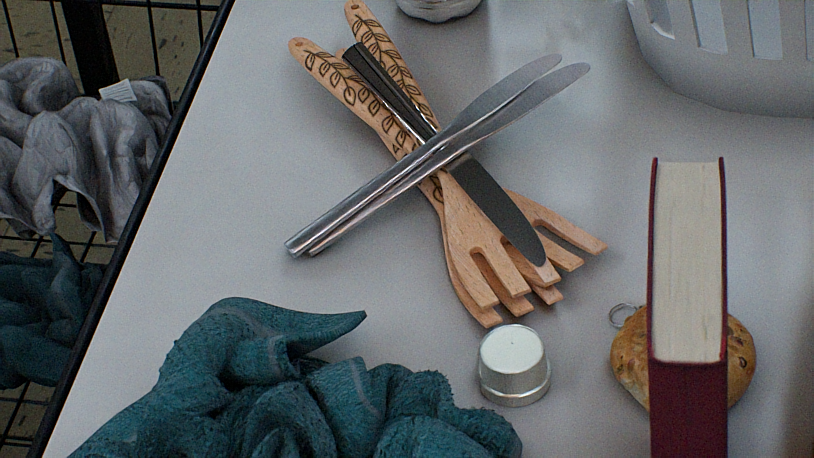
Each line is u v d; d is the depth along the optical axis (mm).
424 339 1414
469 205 1460
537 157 1524
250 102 1595
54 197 2132
